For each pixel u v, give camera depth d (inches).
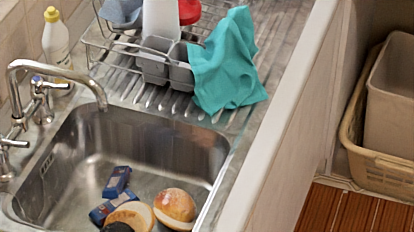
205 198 77.93
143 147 79.36
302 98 86.11
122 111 77.46
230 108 77.10
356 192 116.92
